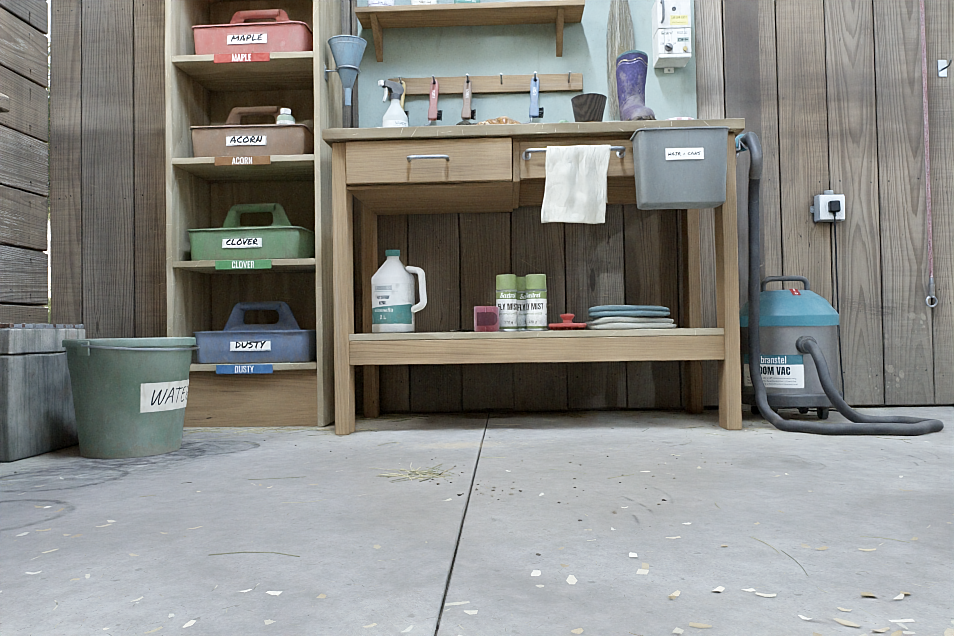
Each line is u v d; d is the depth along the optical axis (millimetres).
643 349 2152
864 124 2646
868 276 2636
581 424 2319
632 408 2680
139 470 1647
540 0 2680
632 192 2635
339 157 2185
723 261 2141
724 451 1774
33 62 2667
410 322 2294
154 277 2728
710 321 2653
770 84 2661
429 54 2690
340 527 1142
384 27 2685
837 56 2654
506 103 2677
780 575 888
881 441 1880
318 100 2383
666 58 2564
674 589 848
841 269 2640
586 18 2672
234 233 2416
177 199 2436
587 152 2088
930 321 2625
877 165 2653
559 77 2654
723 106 2666
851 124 2648
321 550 1022
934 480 1404
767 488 1364
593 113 2433
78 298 2737
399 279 2273
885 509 1192
